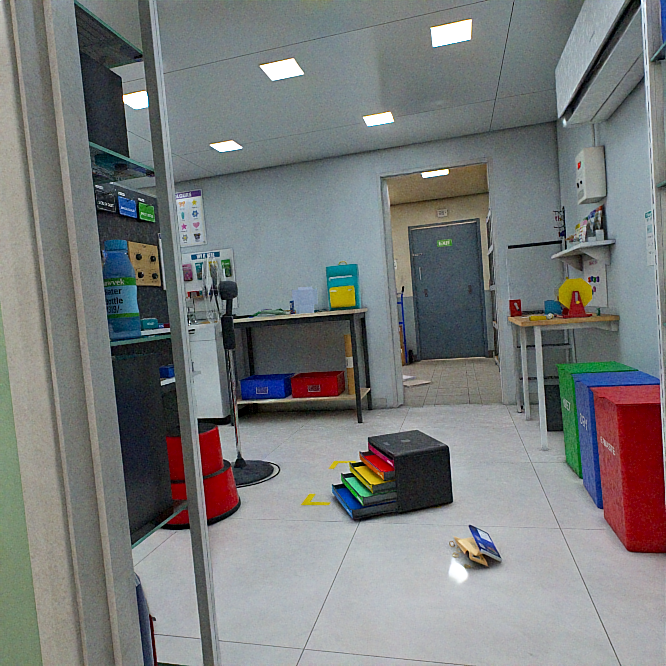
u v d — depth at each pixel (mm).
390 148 4252
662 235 1306
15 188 584
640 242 2315
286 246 4546
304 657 1340
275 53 2551
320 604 1574
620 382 2048
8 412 627
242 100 3078
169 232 1131
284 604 1590
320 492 2531
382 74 2884
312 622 1487
